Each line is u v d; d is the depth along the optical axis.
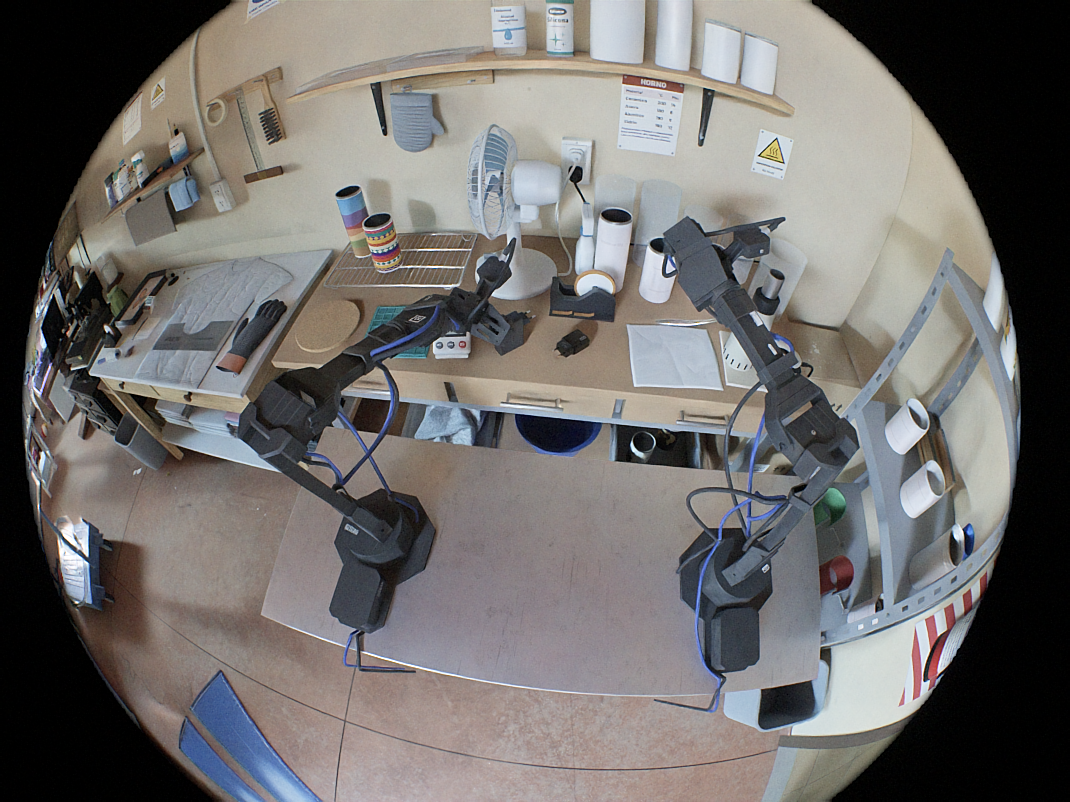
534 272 1.017
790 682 0.581
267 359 1.083
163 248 1.289
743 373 0.845
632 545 0.783
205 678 1.116
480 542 0.800
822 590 0.828
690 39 0.549
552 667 0.657
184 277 1.324
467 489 0.865
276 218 1.187
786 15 0.418
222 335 1.071
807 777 0.777
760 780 0.861
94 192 0.867
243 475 1.689
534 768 1.032
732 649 0.601
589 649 0.673
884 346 0.932
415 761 1.040
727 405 0.815
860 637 0.747
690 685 0.615
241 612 1.323
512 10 0.549
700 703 1.122
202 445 1.553
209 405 1.104
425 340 0.524
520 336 0.885
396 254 1.033
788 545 0.751
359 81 0.648
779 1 0.375
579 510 0.831
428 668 0.658
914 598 0.404
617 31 0.549
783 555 0.740
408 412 1.579
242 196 1.103
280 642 1.269
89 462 1.712
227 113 0.816
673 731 1.073
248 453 1.527
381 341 0.563
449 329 0.701
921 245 0.674
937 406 0.662
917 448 0.636
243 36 0.566
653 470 0.874
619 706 1.151
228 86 0.727
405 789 0.965
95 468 1.688
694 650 0.654
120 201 0.902
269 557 1.470
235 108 0.808
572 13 0.548
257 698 1.115
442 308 0.594
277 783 0.874
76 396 1.429
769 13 0.445
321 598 0.730
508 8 0.544
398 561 0.770
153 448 1.638
